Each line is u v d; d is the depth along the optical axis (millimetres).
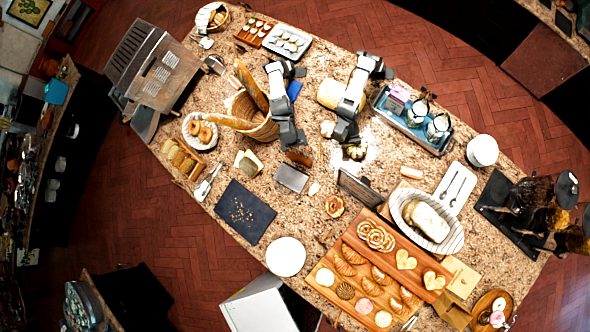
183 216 2538
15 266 2890
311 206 1250
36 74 3824
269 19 1484
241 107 1257
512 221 918
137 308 1984
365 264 1030
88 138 3173
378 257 947
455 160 1071
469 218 1012
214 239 2395
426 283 830
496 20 1352
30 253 3251
